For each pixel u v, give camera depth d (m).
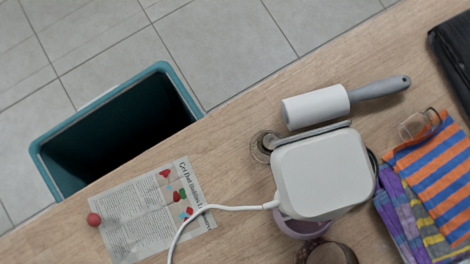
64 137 1.043
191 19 1.790
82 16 1.782
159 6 1.796
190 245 0.759
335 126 0.524
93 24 1.778
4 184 1.671
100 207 0.764
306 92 0.804
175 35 1.778
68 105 1.725
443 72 0.803
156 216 0.764
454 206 0.739
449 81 0.799
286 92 0.803
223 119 0.793
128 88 1.020
